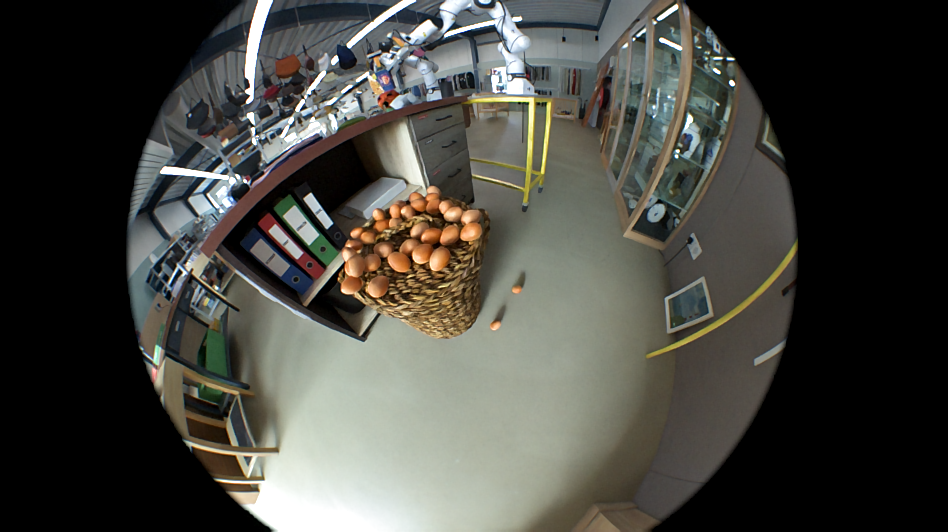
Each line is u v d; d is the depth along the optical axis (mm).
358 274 353
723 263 240
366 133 744
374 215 515
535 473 309
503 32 467
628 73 650
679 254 610
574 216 1175
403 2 1070
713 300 270
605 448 290
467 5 329
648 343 518
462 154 1032
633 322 614
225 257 201
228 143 726
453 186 1072
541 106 5389
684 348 364
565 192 1395
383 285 345
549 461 333
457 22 2899
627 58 552
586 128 3441
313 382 625
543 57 3735
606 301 729
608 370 519
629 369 483
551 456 347
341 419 507
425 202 527
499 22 414
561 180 1544
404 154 755
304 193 419
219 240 168
